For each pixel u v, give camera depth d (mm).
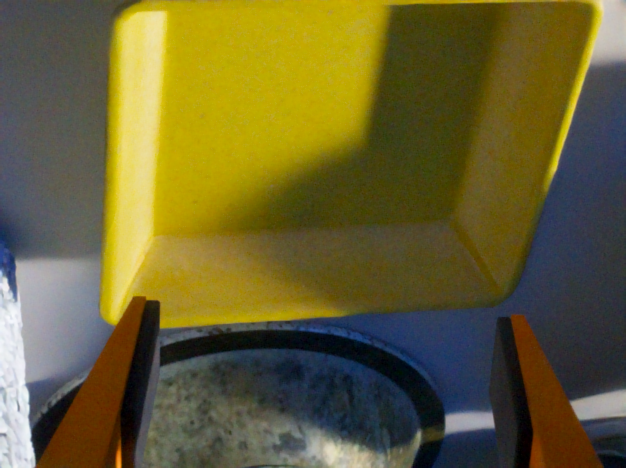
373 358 383
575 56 297
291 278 339
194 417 369
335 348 377
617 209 362
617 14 317
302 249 340
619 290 385
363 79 312
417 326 382
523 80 311
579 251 371
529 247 334
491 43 311
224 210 333
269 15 296
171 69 302
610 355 404
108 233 310
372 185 335
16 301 332
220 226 336
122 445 210
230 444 369
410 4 300
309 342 374
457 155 333
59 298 353
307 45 303
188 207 330
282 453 371
